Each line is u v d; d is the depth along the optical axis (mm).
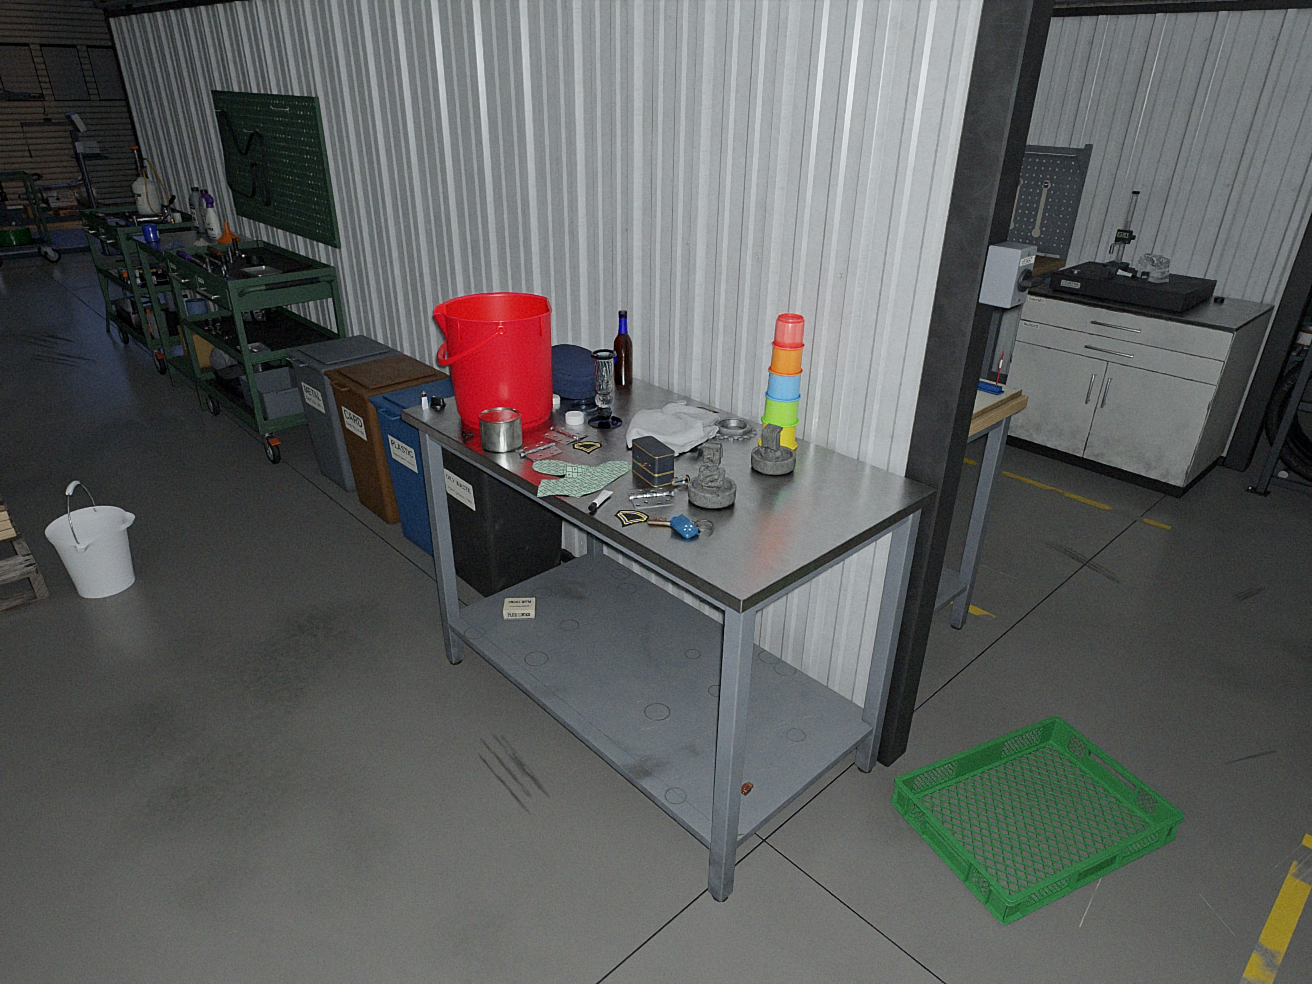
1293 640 2953
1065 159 4352
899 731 2337
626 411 2389
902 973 1833
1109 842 2157
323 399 3676
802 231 2056
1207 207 4009
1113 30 4079
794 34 1912
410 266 3594
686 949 1877
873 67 1783
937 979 1822
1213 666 2815
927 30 1691
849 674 2400
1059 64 4290
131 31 5397
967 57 1654
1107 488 4036
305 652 2814
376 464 3465
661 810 2230
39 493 3832
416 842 2127
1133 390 3895
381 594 3132
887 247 1901
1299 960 1874
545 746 2436
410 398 3217
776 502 1891
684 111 2224
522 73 2635
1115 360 3914
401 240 3569
